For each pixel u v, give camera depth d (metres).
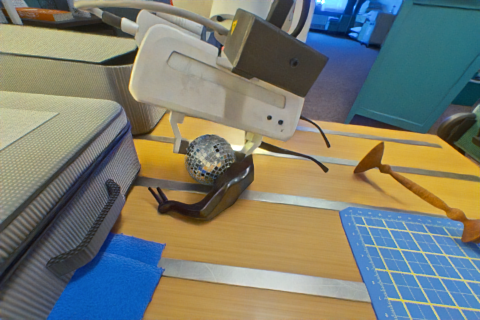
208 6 0.291
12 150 0.144
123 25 0.177
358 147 0.374
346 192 0.278
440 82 1.203
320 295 0.174
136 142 0.320
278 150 0.280
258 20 0.117
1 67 0.259
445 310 0.173
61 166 0.139
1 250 0.103
